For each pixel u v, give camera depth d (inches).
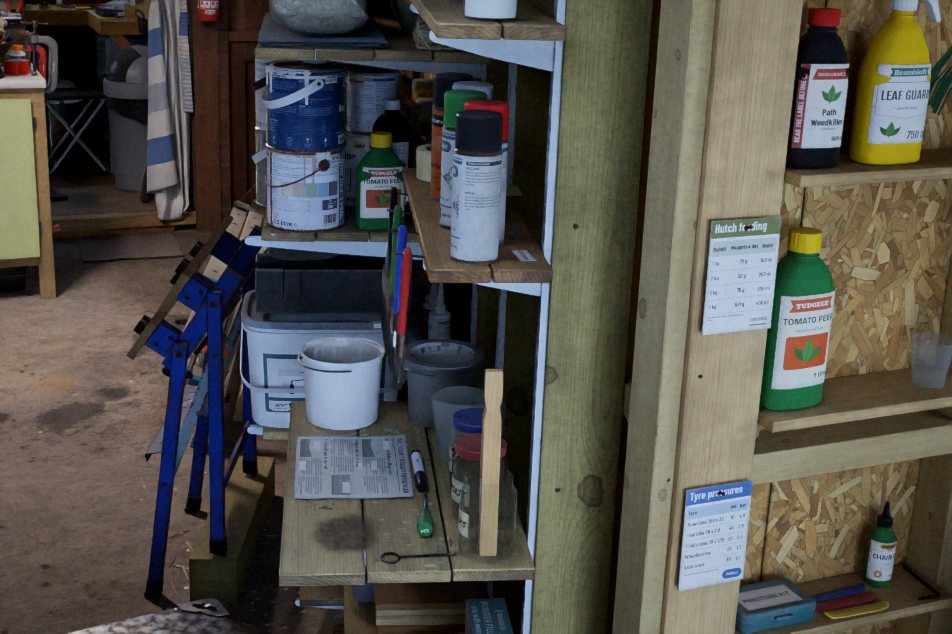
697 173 66.09
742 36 64.26
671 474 70.97
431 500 83.81
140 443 175.28
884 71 68.20
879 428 77.32
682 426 69.78
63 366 201.55
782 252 73.32
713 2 63.63
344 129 115.76
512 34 66.67
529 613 81.31
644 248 69.29
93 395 190.80
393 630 92.18
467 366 93.11
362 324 107.42
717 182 66.14
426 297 118.01
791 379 71.33
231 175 281.85
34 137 224.57
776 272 70.50
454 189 70.34
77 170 316.25
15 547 147.08
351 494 84.02
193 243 272.12
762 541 78.95
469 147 69.05
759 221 67.23
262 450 174.58
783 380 71.23
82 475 165.31
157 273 250.61
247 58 276.02
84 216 274.07
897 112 68.94
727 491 71.57
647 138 74.28
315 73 102.58
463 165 69.42
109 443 174.91
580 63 71.09
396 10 110.40
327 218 106.57
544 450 77.69
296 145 104.05
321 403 93.51
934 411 80.25
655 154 67.49
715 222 66.19
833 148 68.31
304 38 99.38
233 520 144.43
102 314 226.05
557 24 67.53
